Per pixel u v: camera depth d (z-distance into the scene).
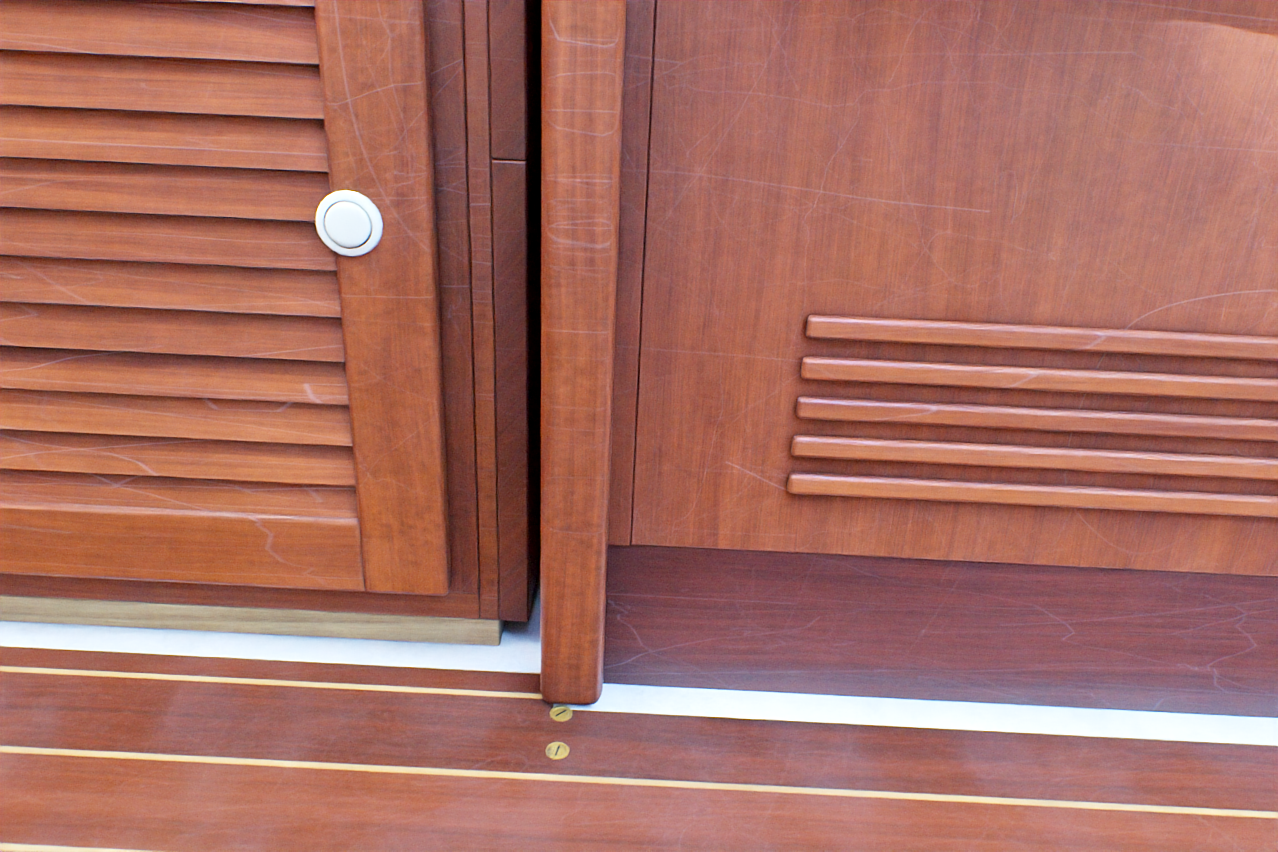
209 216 0.538
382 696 0.628
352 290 0.549
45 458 0.604
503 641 0.677
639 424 0.564
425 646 0.669
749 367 0.547
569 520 0.565
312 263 0.547
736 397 0.555
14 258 0.555
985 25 0.471
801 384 0.551
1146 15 0.468
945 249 0.517
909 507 0.581
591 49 0.460
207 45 0.501
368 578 0.628
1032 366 0.542
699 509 0.586
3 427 0.594
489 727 0.608
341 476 0.603
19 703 0.610
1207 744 0.619
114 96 0.513
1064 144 0.493
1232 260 0.515
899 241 0.516
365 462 0.594
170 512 0.614
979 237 0.514
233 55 0.502
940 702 0.642
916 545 0.592
